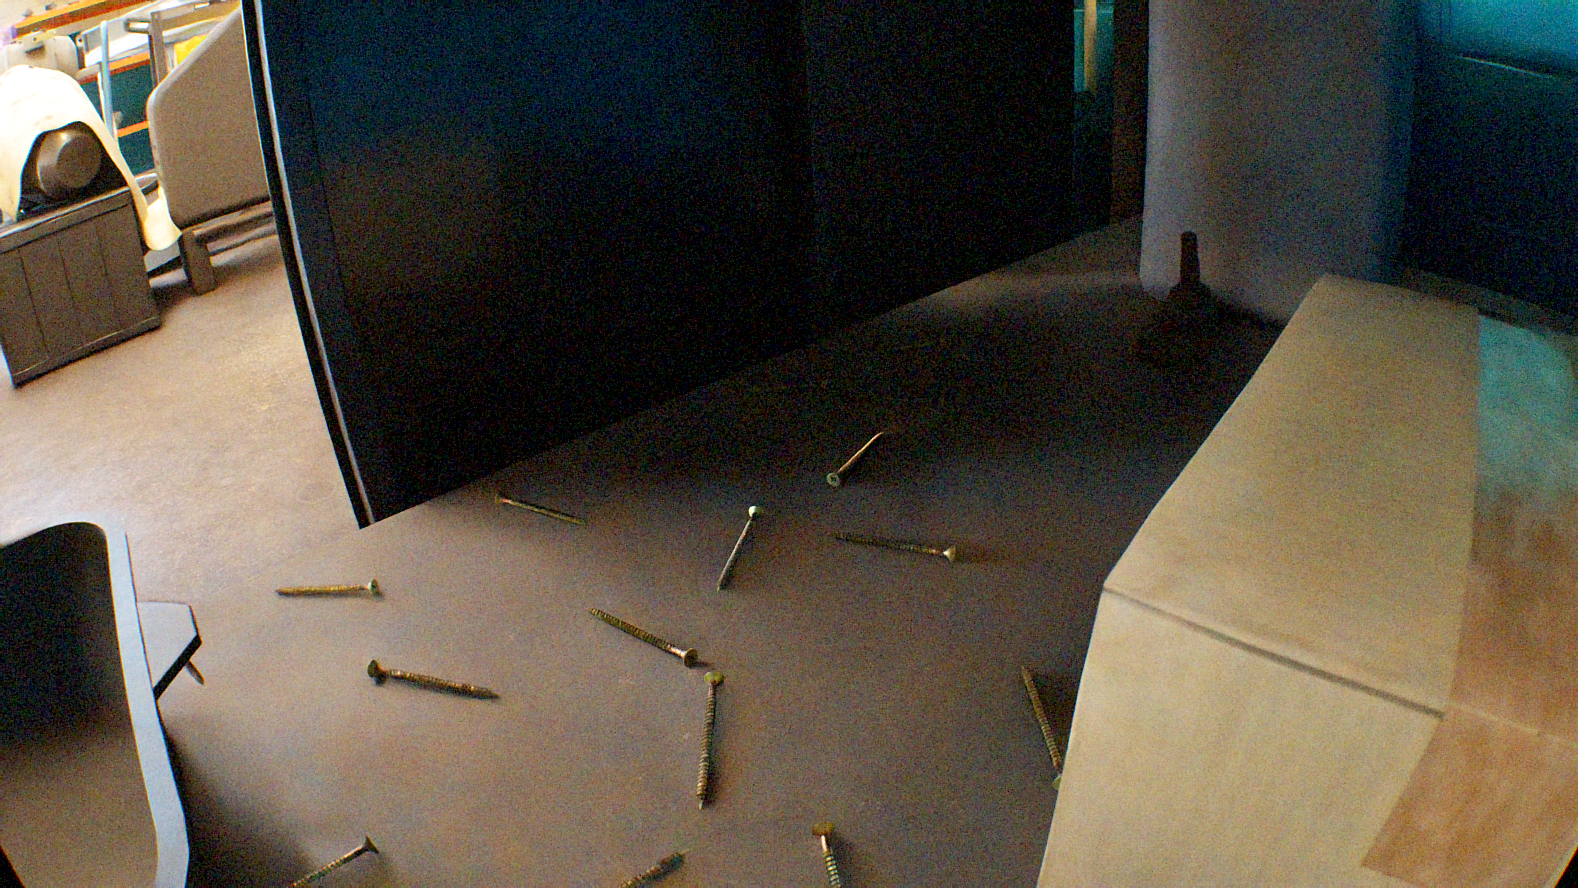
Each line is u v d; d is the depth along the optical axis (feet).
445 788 1.104
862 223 3.099
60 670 1.123
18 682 1.066
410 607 1.485
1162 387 2.103
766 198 2.471
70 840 0.906
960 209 3.464
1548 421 0.754
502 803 1.082
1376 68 1.879
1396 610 0.539
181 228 5.808
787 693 1.261
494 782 1.116
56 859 0.868
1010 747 1.129
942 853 0.983
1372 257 2.103
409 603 1.496
